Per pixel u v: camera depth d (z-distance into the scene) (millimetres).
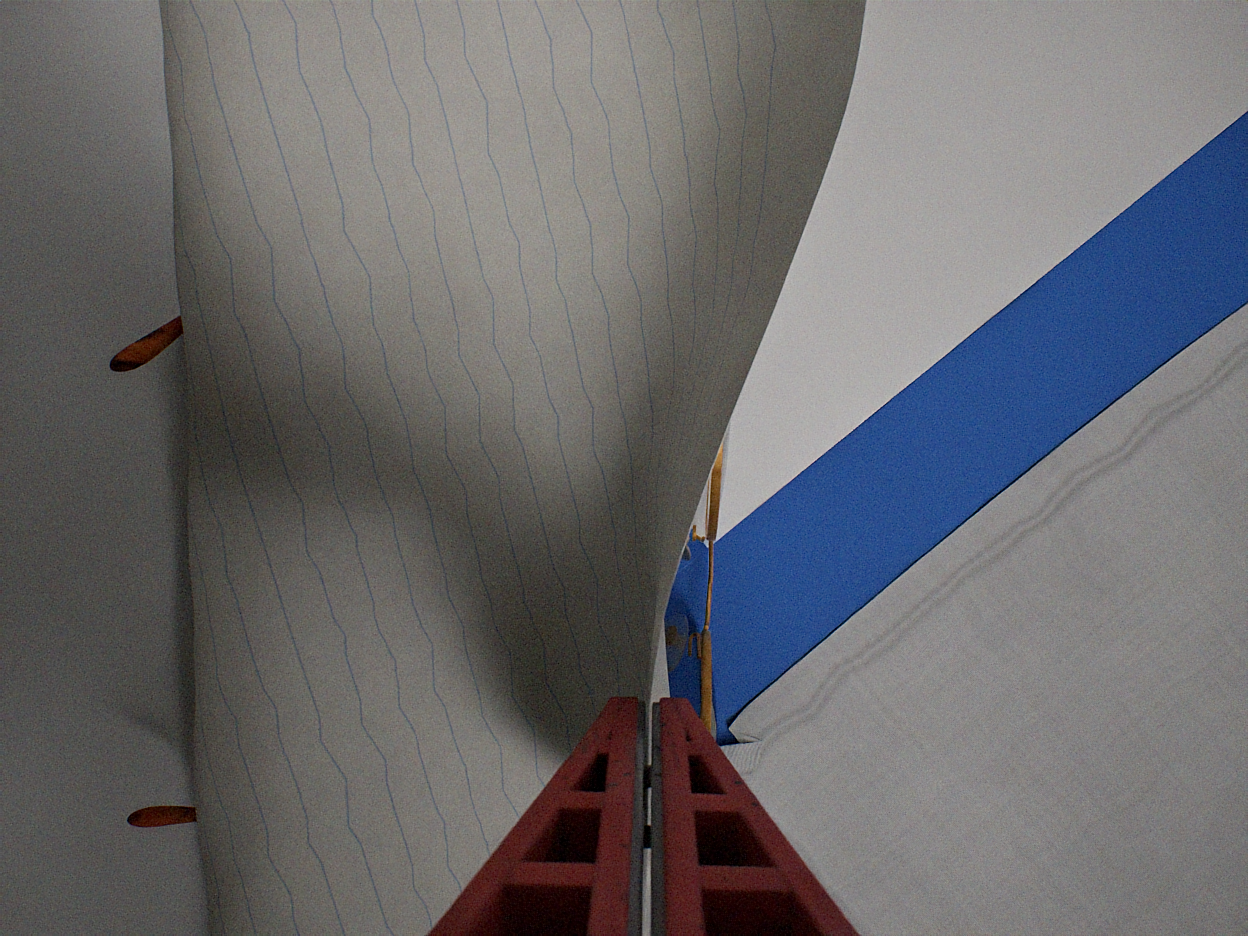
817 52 156
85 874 225
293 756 185
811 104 154
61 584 218
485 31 187
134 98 207
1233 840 229
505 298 194
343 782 188
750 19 173
